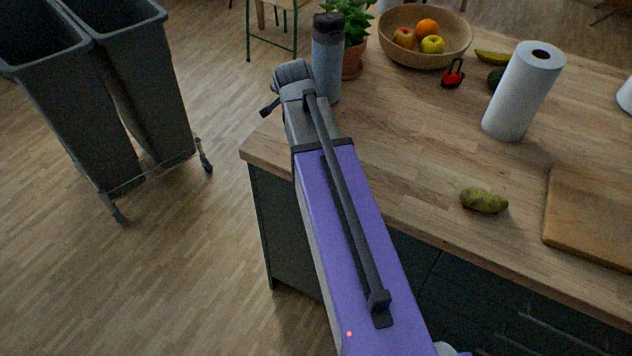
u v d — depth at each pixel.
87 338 1.554
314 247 0.519
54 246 1.797
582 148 1.033
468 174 0.962
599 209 0.883
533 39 3.042
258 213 1.237
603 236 0.838
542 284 0.792
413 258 0.990
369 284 0.429
